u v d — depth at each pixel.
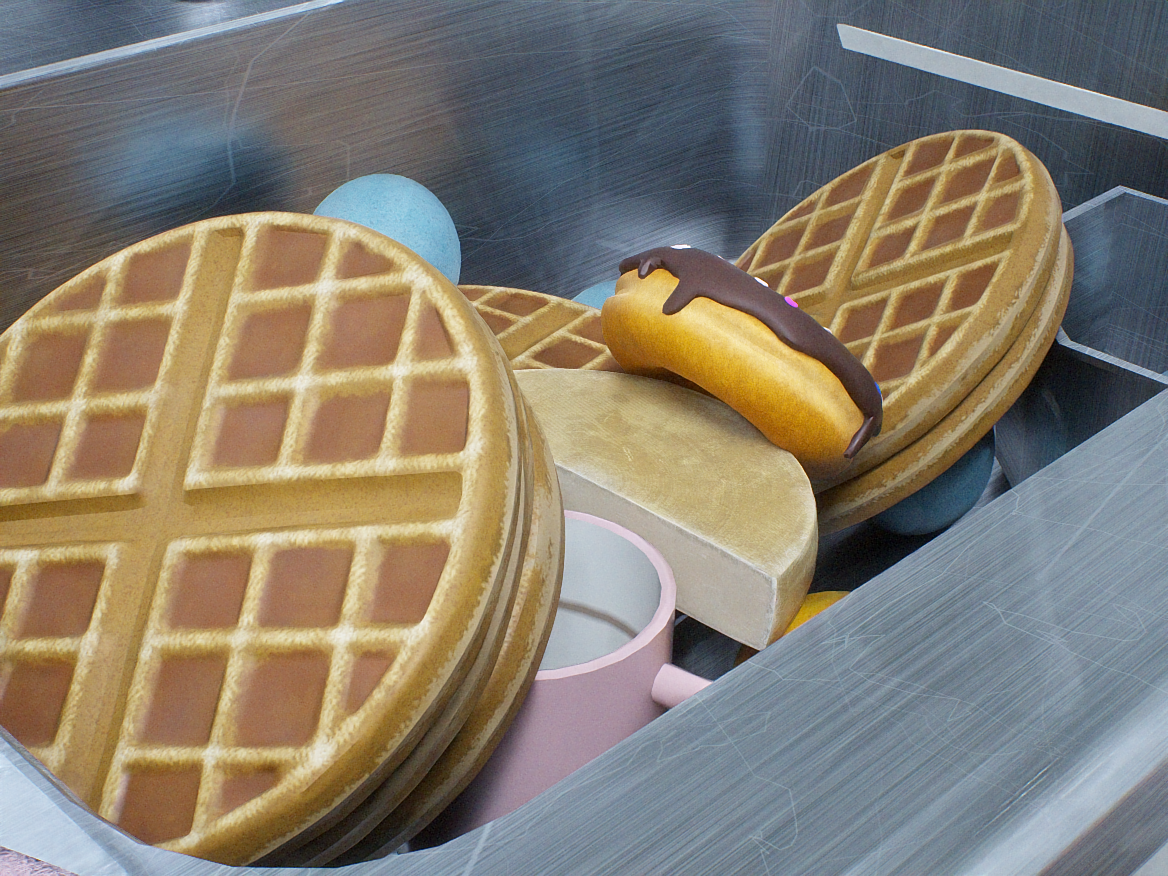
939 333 0.588
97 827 0.274
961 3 0.776
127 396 0.428
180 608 0.391
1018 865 0.268
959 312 0.585
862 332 0.625
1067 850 0.278
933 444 0.591
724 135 0.856
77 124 0.612
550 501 0.442
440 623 0.361
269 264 0.434
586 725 0.453
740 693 0.304
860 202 0.690
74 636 0.397
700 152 0.851
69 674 0.394
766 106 0.854
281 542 0.387
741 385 0.518
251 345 0.423
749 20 0.836
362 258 0.422
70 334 0.450
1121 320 0.742
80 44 0.619
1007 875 0.267
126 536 0.411
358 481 0.389
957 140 0.668
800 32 0.837
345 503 0.391
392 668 0.360
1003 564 0.339
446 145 0.735
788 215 0.727
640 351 0.540
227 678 0.374
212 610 0.387
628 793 0.281
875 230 0.665
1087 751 0.289
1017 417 0.675
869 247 0.660
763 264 0.716
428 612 0.363
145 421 0.423
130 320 0.442
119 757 0.375
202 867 0.267
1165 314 0.727
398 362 0.400
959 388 0.580
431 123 0.726
